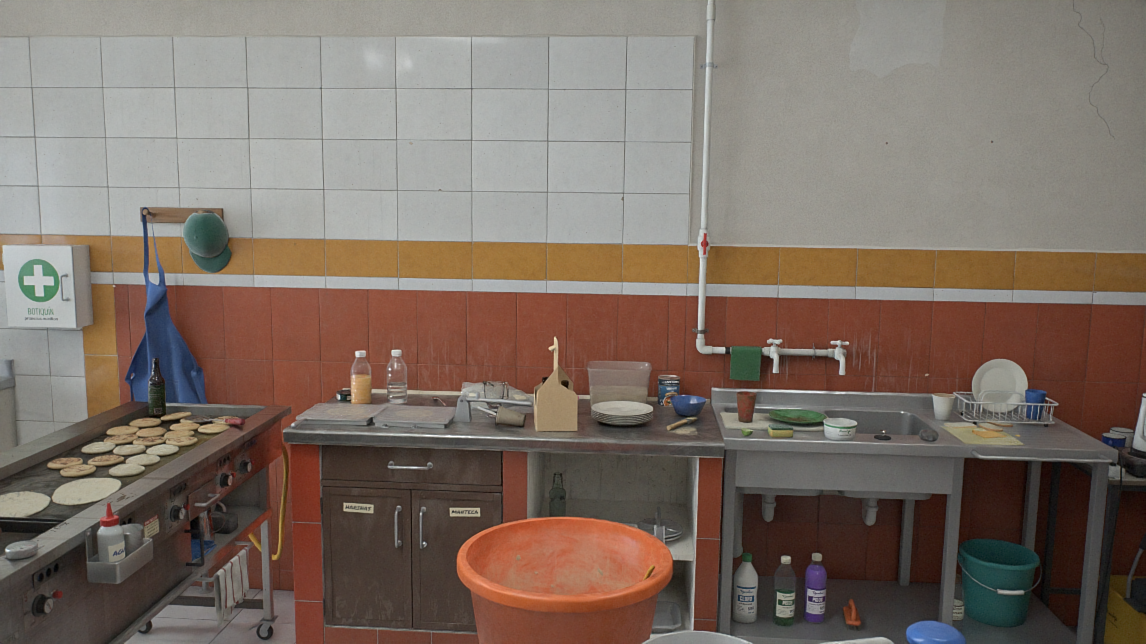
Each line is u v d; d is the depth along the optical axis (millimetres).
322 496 3321
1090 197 3571
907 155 3602
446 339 3834
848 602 3597
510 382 3838
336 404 3555
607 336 3781
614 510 3731
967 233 3624
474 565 2614
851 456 3193
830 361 3725
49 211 3892
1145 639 3320
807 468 3210
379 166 3758
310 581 3365
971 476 3744
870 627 3389
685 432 3283
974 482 3747
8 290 3821
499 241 3762
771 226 3678
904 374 3709
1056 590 3720
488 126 3703
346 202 3789
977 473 3741
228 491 3051
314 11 3702
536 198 3727
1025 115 3548
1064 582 3773
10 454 2801
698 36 3602
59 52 3796
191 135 3801
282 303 3867
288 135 3770
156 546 2672
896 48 3552
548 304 3782
